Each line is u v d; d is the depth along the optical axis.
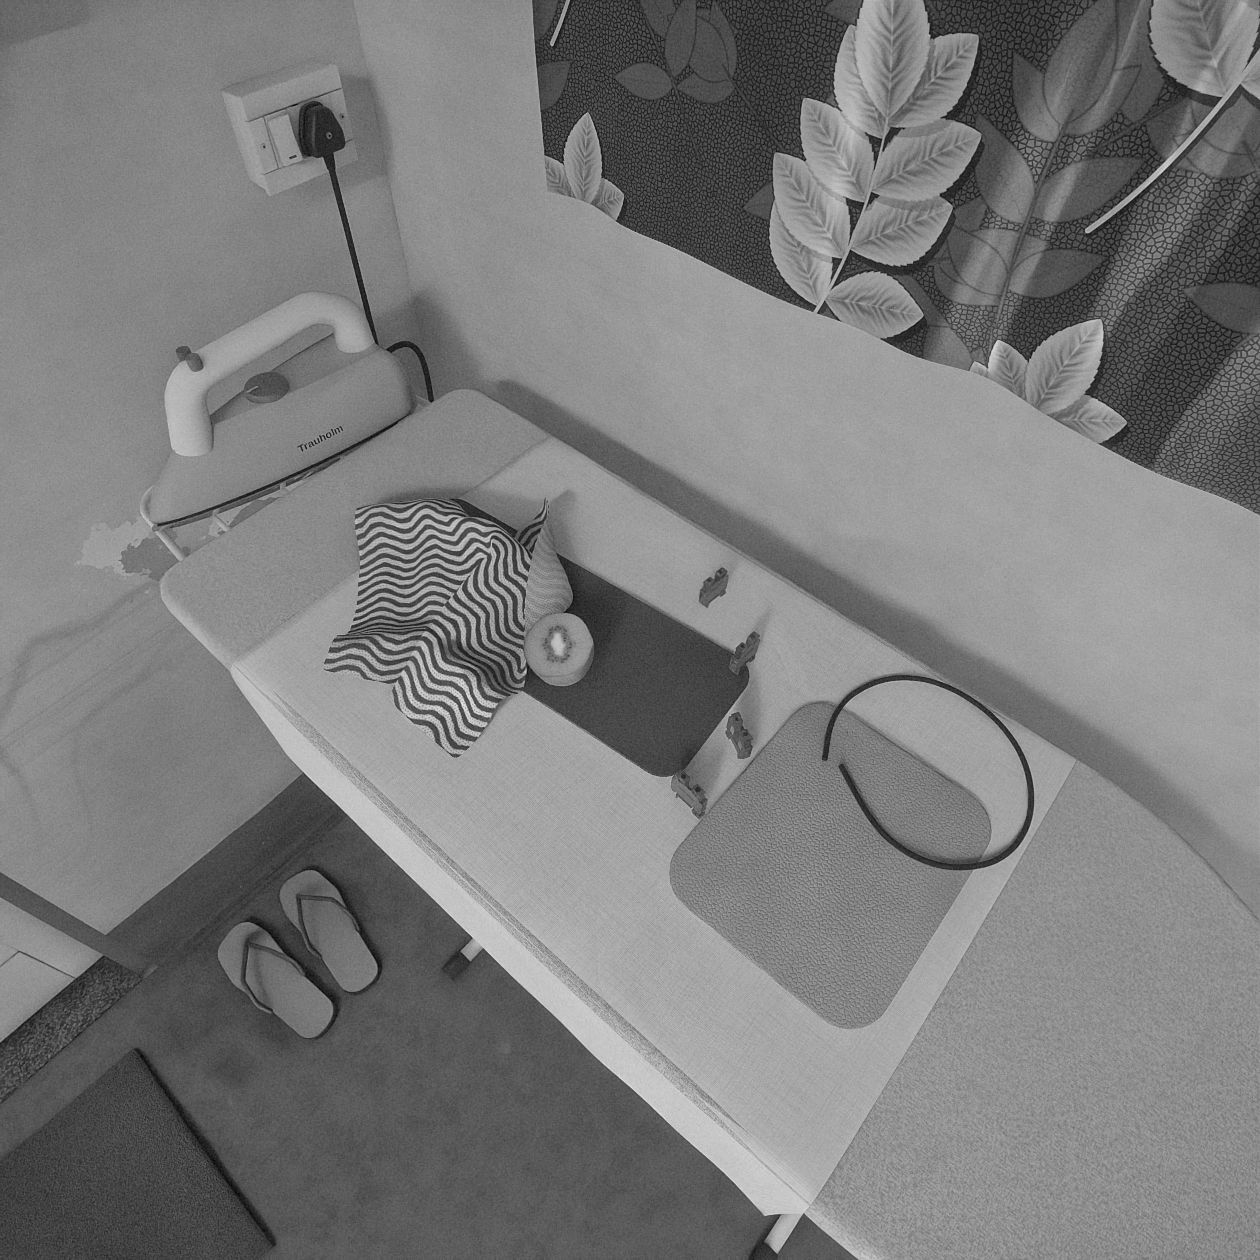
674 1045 0.490
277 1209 1.132
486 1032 1.287
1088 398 0.420
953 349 0.460
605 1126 1.212
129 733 1.023
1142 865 0.566
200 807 1.204
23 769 0.925
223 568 0.708
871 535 0.743
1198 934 0.537
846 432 0.689
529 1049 1.274
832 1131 0.463
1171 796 0.692
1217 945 0.532
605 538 0.739
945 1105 0.474
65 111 0.623
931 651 0.784
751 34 0.415
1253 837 0.659
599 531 0.744
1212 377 0.370
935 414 0.620
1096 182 0.359
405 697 0.622
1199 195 0.337
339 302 0.764
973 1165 0.455
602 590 0.698
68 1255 1.079
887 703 0.641
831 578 0.816
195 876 1.281
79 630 0.889
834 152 0.430
